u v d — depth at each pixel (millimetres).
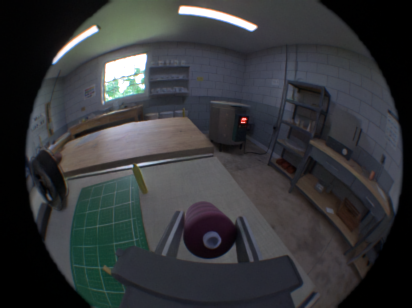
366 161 543
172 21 803
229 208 245
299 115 1561
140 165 356
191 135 610
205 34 1374
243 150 2438
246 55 2249
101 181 253
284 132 1956
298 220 1014
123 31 585
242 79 2668
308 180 1345
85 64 736
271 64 1714
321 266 449
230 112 1834
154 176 313
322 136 1239
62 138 788
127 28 562
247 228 88
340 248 496
